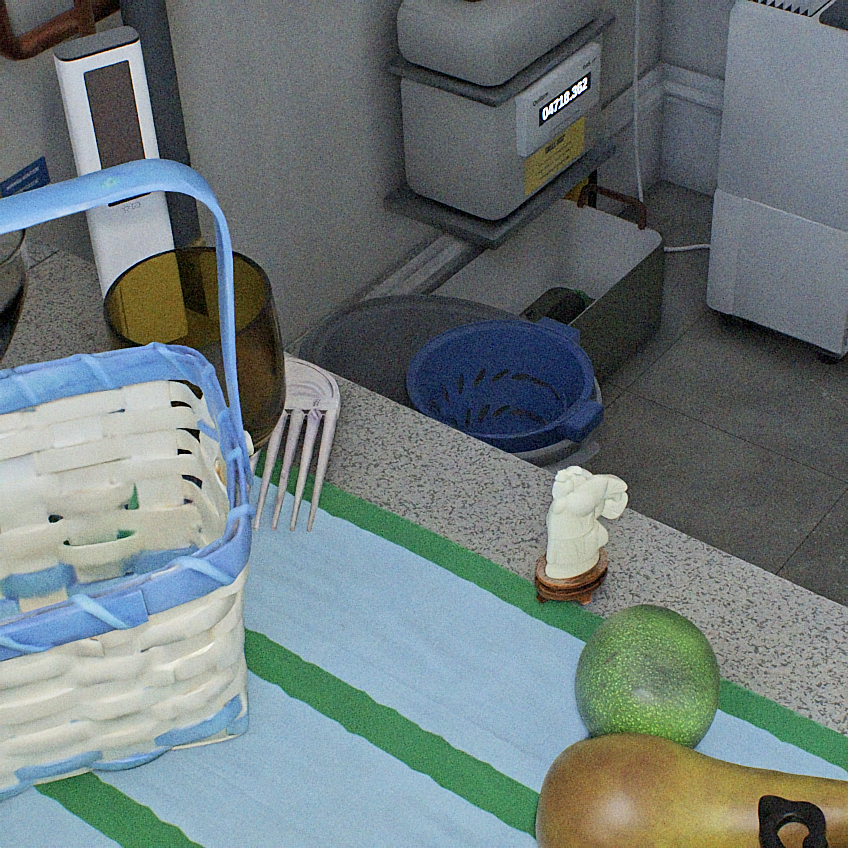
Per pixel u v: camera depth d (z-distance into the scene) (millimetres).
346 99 1985
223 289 616
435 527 787
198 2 1726
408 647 729
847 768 670
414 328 2049
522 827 656
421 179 2081
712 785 598
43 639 585
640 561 764
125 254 852
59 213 574
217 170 1847
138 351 701
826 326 2246
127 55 792
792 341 2298
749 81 2111
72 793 678
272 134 1900
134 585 589
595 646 655
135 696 626
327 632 738
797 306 2258
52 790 679
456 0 1947
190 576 595
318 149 1978
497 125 1967
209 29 1754
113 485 726
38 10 1560
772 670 712
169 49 1609
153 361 703
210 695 645
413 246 2218
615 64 2474
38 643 585
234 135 1848
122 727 640
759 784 598
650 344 2357
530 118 1983
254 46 1820
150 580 589
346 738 693
